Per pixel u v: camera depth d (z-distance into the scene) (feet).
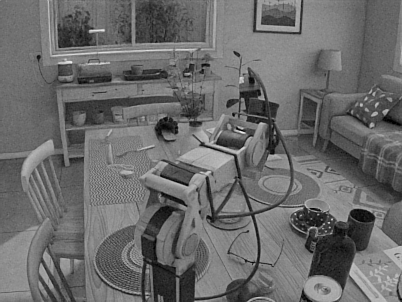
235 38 11.602
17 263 6.385
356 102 11.069
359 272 2.887
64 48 10.646
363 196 9.147
